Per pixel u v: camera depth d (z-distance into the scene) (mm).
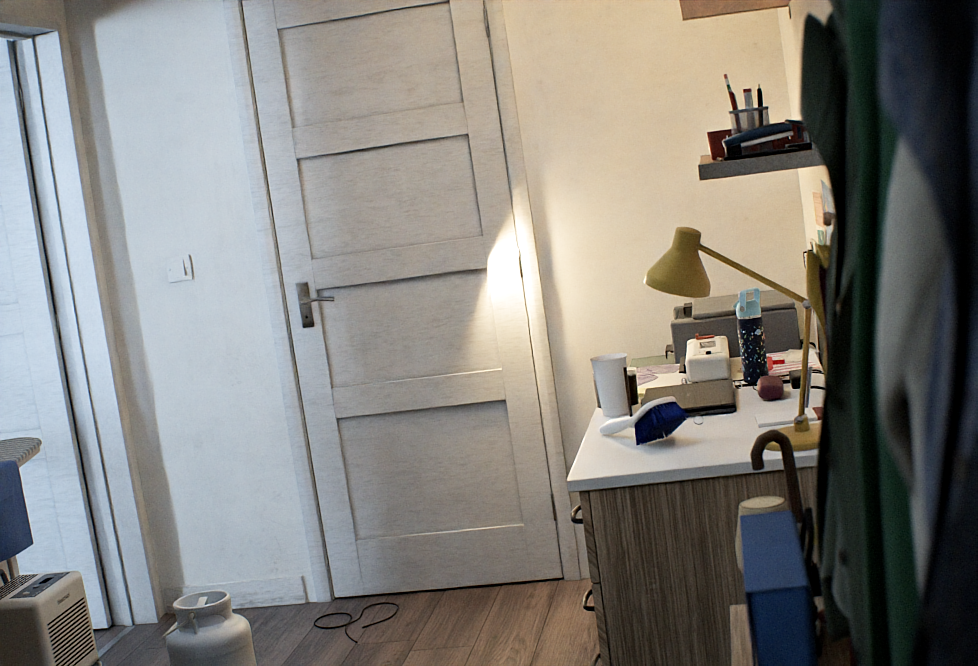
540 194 4426
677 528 2727
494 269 4484
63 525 4665
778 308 3948
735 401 3283
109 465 4660
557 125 4388
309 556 4700
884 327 1062
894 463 1151
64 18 4560
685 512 2720
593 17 4323
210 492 4734
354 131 4486
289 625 4508
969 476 750
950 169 757
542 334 4475
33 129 4530
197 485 4737
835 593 1519
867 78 1132
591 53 4340
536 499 4572
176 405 4707
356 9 4429
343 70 4477
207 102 4541
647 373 3832
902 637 1170
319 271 4569
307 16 4455
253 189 4546
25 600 3442
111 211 4643
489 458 4590
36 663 3447
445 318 4545
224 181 4571
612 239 4414
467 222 4489
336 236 4558
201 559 4775
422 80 4445
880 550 1175
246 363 4649
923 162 757
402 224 4521
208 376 4675
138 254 4650
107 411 4633
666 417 2879
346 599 4713
